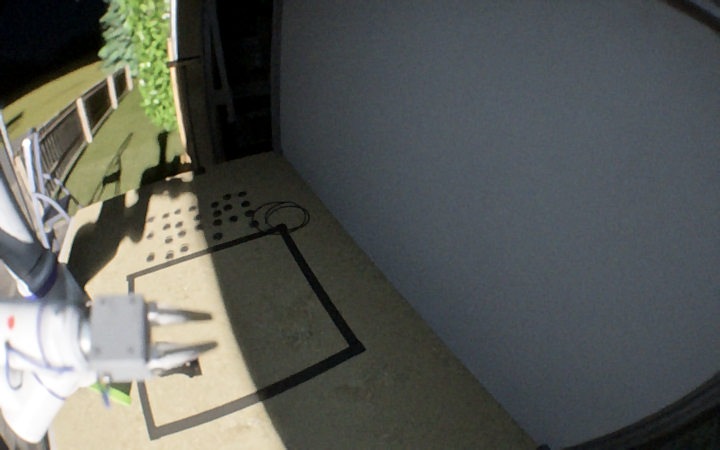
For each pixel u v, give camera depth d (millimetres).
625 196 275
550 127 351
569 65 284
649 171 232
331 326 757
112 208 966
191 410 483
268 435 489
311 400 581
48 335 140
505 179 455
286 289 832
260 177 1296
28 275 268
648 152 226
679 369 191
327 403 581
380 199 816
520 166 421
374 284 896
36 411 108
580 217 349
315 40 846
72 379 200
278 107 1337
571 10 238
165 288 737
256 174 1313
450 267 647
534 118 369
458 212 577
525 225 445
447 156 556
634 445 219
